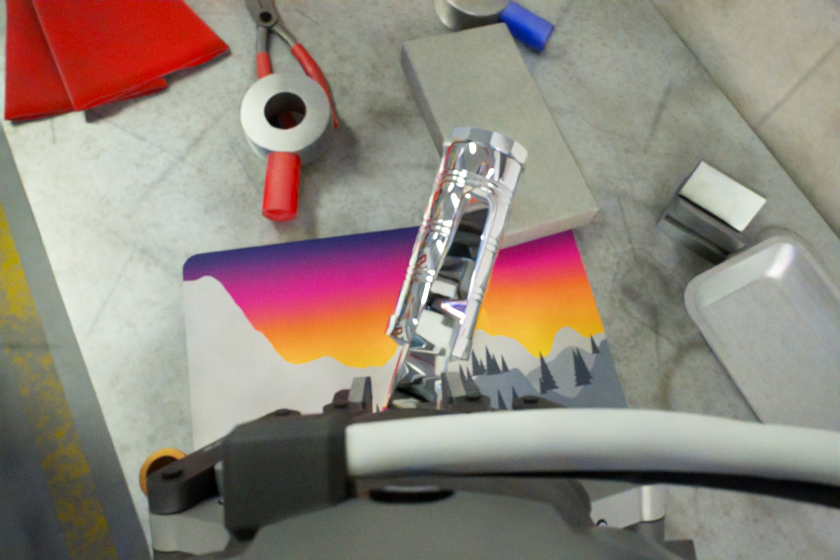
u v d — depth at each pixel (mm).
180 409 480
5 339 1316
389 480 89
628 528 162
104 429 1273
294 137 541
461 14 639
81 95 555
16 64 566
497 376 519
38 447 1244
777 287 588
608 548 52
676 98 665
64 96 567
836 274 604
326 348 510
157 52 588
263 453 61
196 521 151
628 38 690
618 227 593
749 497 509
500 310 542
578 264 569
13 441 1243
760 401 542
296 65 619
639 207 605
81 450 1251
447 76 597
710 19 657
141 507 450
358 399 220
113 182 546
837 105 573
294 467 61
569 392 521
